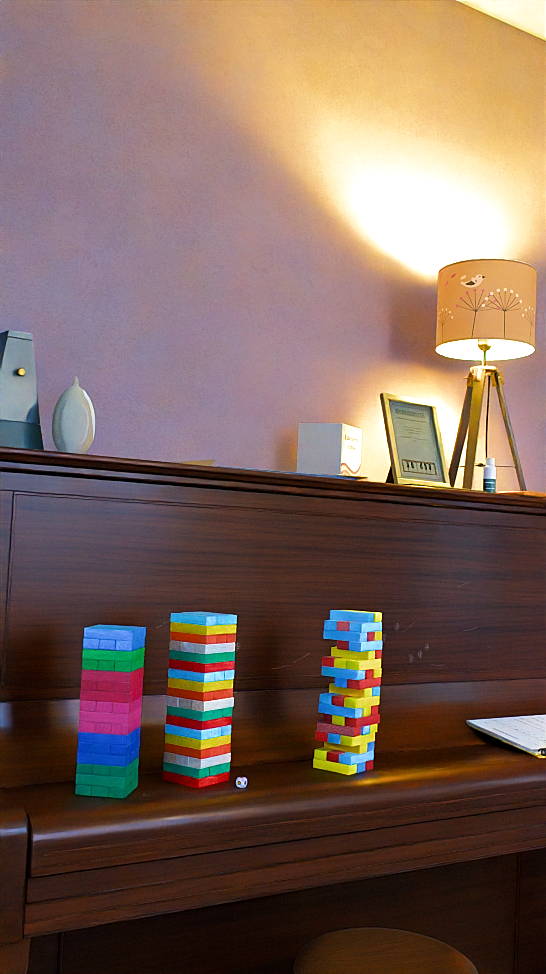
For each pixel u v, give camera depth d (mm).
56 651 1612
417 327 2546
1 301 1965
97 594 1653
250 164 2287
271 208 2315
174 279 2173
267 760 1710
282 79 2341
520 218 2760
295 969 1585
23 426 1737
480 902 2094
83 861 1325
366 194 2468
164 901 1396
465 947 2068
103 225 2087
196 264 2204
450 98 2629
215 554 1775
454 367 2611
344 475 2140
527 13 2698
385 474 2477
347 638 1655
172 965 1706
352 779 1607
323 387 2381
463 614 2093
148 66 2153
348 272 2431
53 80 2036
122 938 1658
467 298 2291
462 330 2292
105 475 1651
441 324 2353
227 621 1554
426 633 2036
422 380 2550
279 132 2333
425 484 2144
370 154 2478
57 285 2029
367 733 1665
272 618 1837
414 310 2542
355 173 2451
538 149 2806
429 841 1668
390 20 2525
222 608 1780
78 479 1639
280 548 1850
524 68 2784
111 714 1426
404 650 2004
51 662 1607
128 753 1430
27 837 1290
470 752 1873
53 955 1592
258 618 1820
